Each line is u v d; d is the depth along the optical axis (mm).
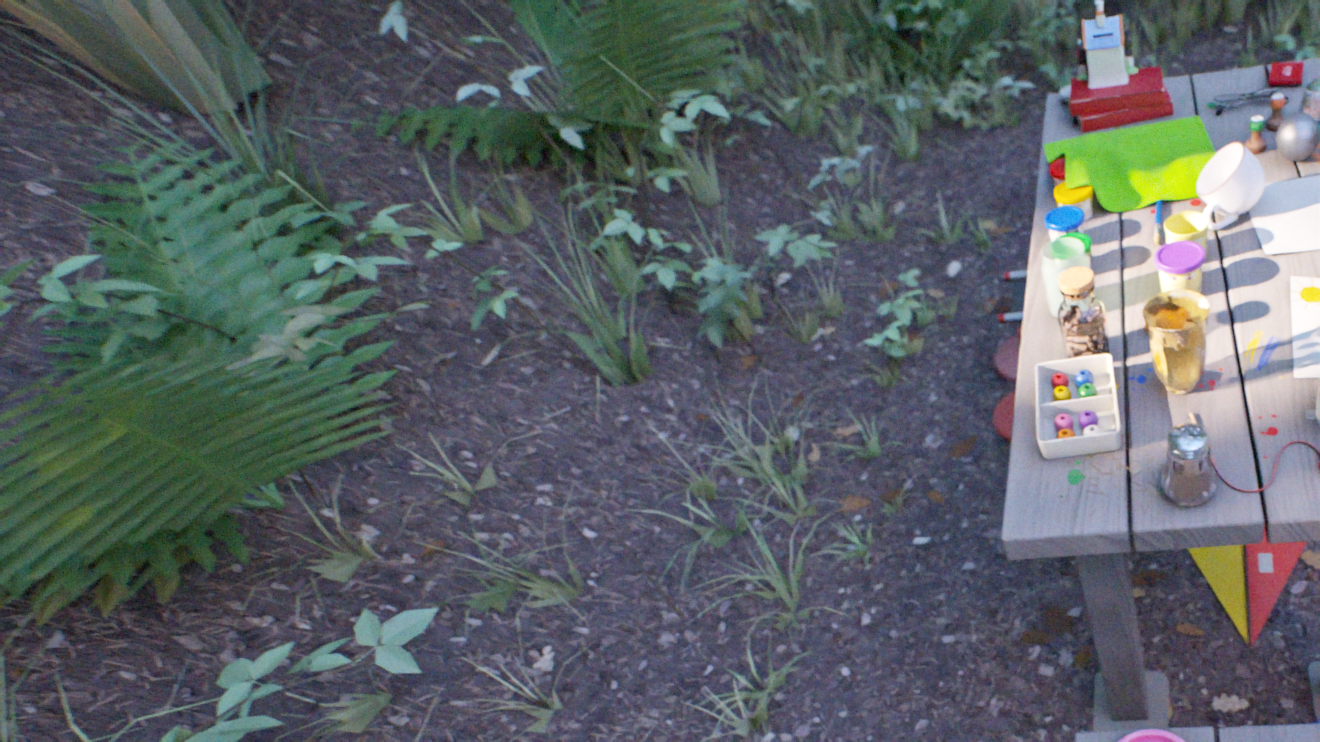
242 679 1059
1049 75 3456
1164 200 1323
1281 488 896
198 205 1424
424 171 1841
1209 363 1047
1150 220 1289
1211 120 1482
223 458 1184
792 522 1962
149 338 1292
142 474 1073
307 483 1423
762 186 2618
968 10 3484
